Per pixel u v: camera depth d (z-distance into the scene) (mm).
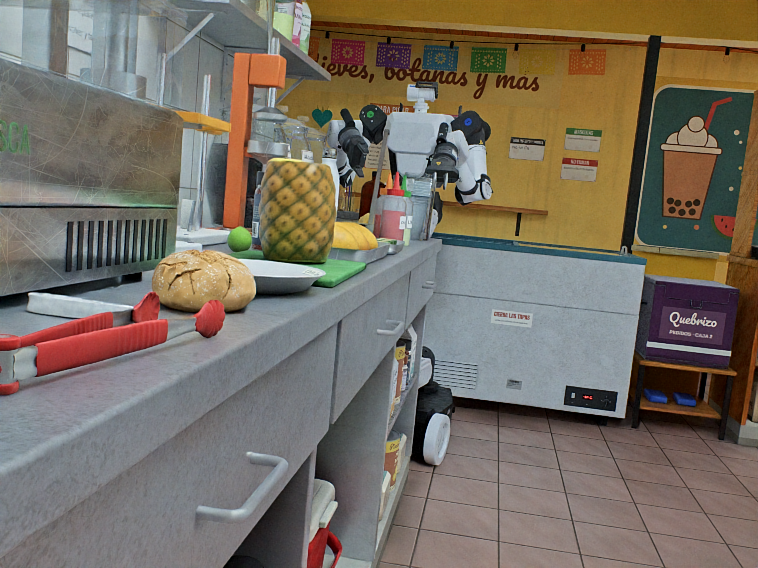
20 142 595
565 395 3625
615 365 3576
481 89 5547
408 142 2959
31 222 624
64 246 676
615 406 3594
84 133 684
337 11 4268
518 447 3225
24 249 618
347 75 5688
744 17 3945
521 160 5559
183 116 1343
